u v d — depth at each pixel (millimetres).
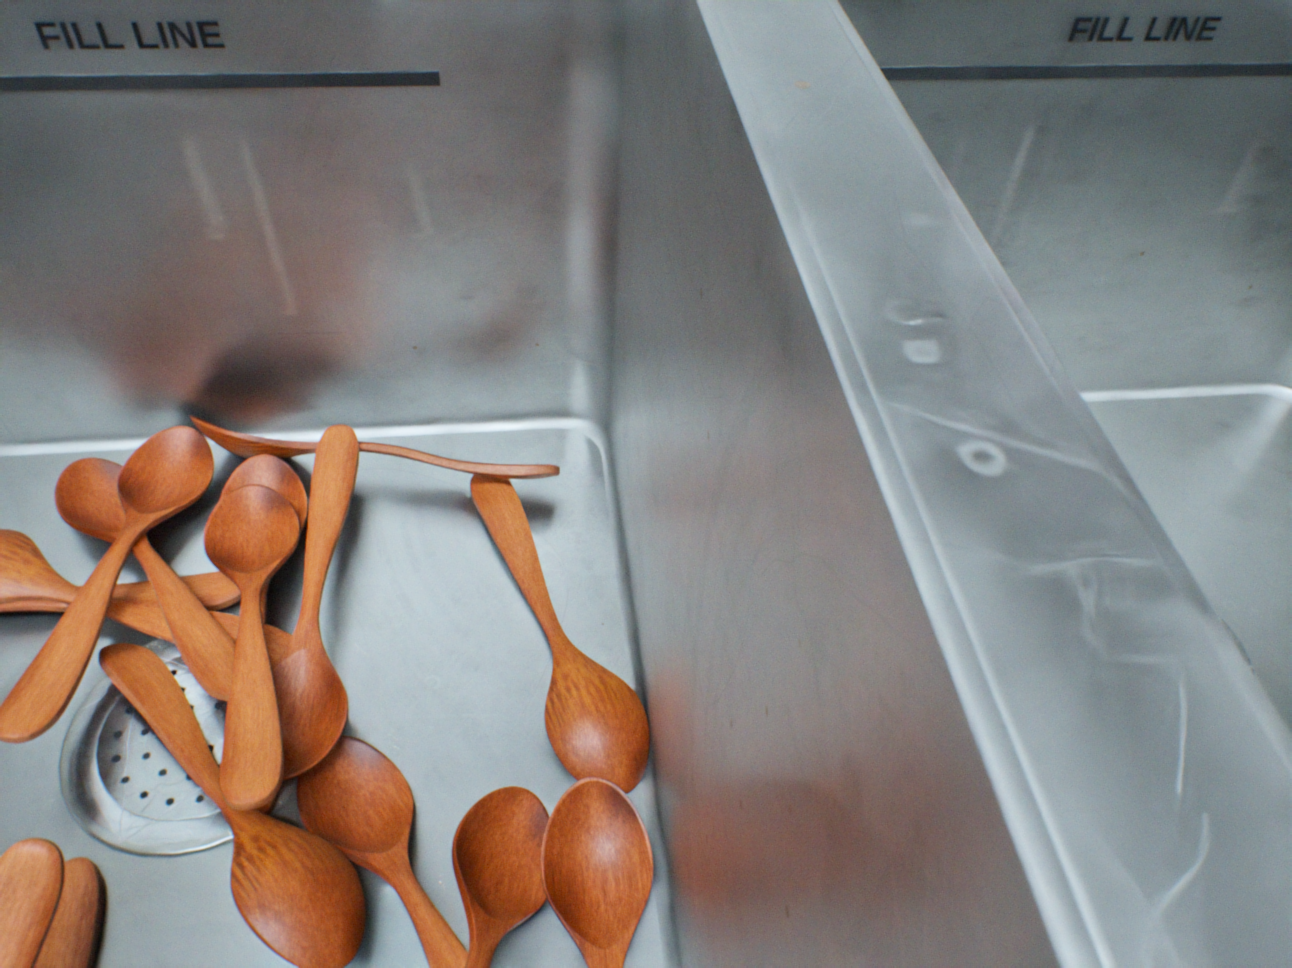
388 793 414
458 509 528
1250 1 445
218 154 440
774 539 200
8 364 506
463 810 414
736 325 226
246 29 404
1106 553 131
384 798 413
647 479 404
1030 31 443
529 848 402
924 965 131
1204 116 484
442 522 521
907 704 133
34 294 479
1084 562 129
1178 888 100
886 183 193
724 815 270
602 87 431
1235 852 103
